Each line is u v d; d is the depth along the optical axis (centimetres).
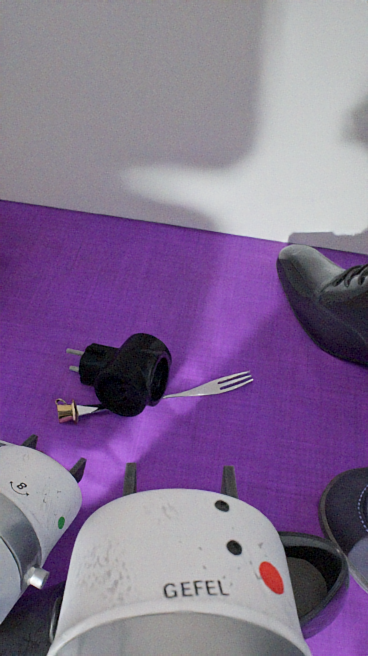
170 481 42.8
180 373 49.2
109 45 46.9
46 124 54.1
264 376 49.5
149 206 60.0
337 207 56.1
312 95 47.4
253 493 42.6
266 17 43.1
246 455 44.5
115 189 59.0
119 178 57.8
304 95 47.5
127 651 12.6
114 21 45.3
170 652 12.4
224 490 21.1
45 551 31.1
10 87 51.6
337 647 36.2
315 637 36.5
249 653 12.8
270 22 43.4
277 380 49.3
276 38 44.2
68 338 51.0
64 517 33.3
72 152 56.2
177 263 57.9
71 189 60.0
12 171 59.4
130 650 12.6
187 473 43.3
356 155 51.2
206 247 59.6
